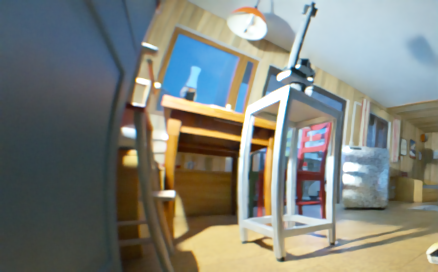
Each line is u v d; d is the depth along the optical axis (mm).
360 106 4078
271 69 2194
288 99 714
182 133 814
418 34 2298
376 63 2991
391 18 1975
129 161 310
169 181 517
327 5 1617
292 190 1177
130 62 149
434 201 5920
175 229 733
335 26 2001
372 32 2216
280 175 725
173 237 527
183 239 635
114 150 156
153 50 214
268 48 1987
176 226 790
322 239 1159
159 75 871
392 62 2984
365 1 1655
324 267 741
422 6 1786
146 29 164
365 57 2795
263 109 797
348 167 2874
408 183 5385
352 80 3512
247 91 1920
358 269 767
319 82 2997
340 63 2891
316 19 1805
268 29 1733
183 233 714
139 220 349
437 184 6554
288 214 1161
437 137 7207
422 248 1133
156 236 268
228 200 1547
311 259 805
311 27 1927
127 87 164
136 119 219
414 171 6647
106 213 138
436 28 2170
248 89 1922
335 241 1069
